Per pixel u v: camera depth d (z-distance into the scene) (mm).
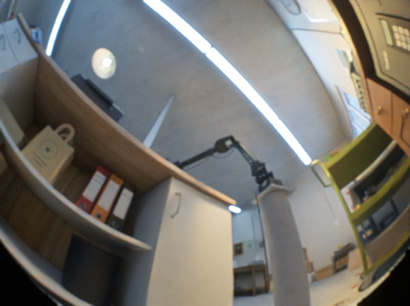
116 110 742
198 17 1971
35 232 285
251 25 1986
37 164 341
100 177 657
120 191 693
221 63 2083
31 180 325
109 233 388
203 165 3273
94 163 801
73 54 2201
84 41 2099
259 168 665
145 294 246
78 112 627
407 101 226
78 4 1756
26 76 445
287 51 2117
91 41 2109
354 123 1969
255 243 2859
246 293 1780
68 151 496
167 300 257
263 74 2315
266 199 553
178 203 626
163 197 677
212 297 346
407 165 260
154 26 2036
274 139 2885
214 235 657
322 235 1879
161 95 2553
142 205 791
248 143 2945
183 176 782
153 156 726
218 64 2091
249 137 2877
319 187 2725
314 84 2323
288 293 190
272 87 2404
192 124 2790
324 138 2854
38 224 345
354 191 784
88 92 653
